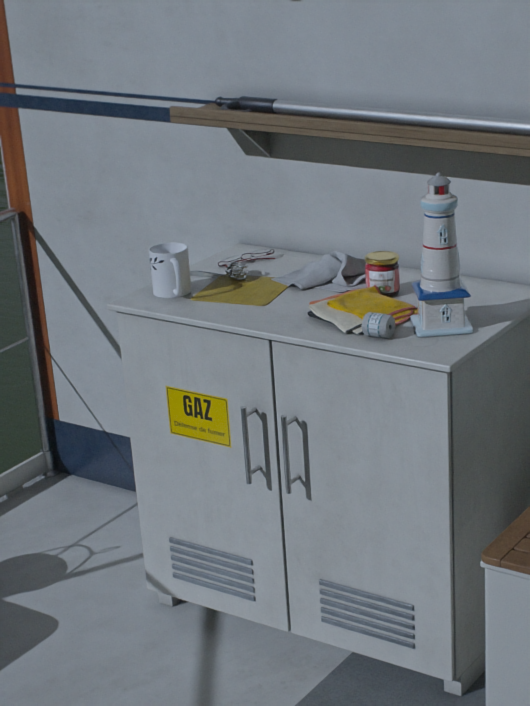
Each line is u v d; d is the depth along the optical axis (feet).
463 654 9.524
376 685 9.783
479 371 8.956
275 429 9.501
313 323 9.293
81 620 10.737
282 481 9.624
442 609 9.278
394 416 8.922
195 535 10.264
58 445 12.997
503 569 8.540
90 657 10.271
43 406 12.820
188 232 11.271
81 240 11.924
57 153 11.715
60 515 12.321
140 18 10.767
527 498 9.977
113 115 11.247
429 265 8.881
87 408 12.620
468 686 9.690
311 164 10.415
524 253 9.743
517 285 9.793
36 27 11.349
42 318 12.515
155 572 10.636
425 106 9.744
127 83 11.059
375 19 9.709
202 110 10.139
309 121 9.690
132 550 11.692
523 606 8.576
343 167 10.276
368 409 9.012
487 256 9.906
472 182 9.761
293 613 10.018
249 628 10.525
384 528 9.294
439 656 9.437
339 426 9.188
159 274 9.836
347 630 9.799
